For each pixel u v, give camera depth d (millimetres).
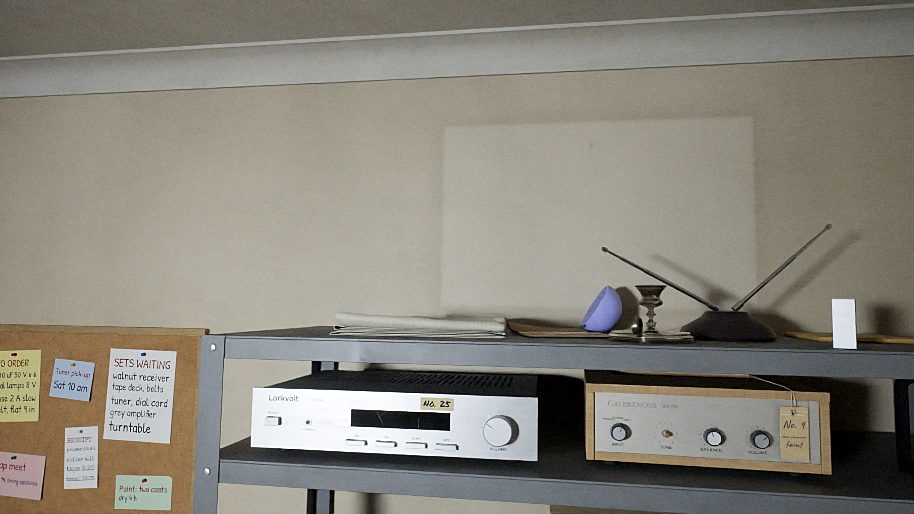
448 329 938
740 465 821
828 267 1204
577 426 1160
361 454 917
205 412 884
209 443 879
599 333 1040
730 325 937
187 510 1363
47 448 1432
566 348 812
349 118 1392
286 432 901
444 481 824
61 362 1444
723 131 1257
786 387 853
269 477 863
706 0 1150
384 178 1366
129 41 1369
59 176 1501
